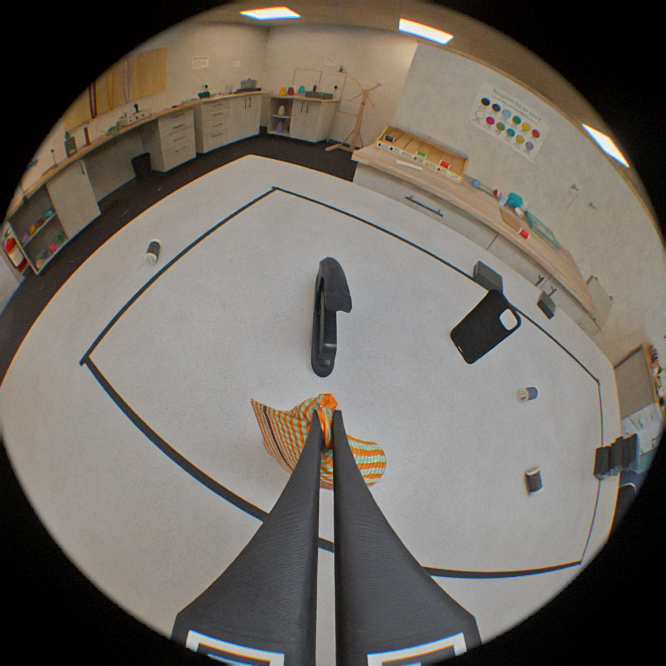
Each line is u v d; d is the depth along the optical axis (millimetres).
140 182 1851
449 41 1044
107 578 105
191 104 1585
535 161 755
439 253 605
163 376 320
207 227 506
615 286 833
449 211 851
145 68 882
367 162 823
